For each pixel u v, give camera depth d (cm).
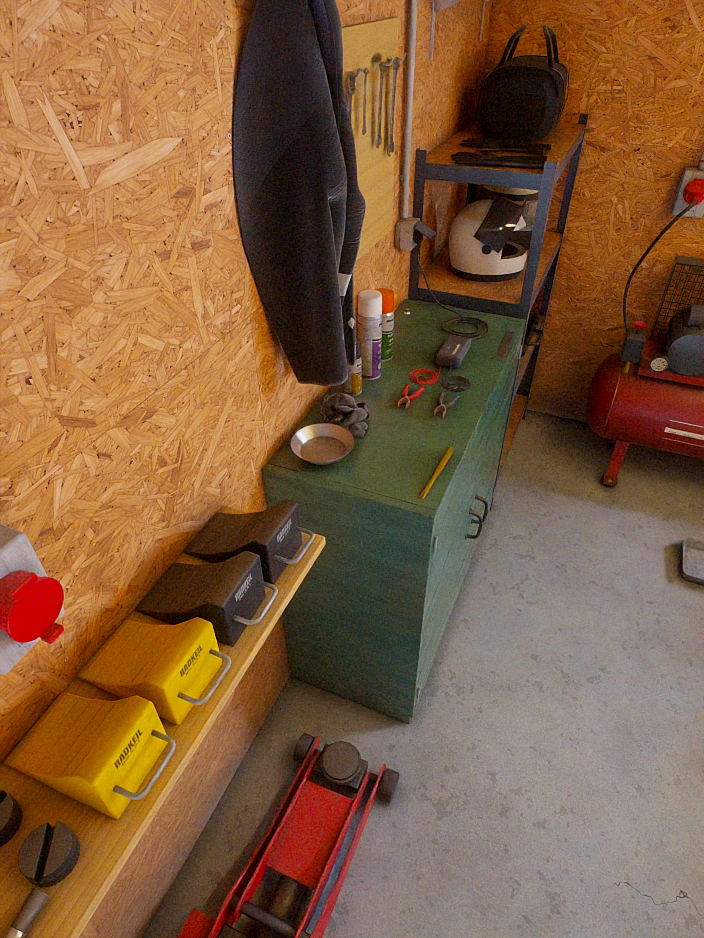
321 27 97.5
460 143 198.6
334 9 99.0
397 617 154.6
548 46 192.0
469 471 162.2
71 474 85.9
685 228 237.5
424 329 193.2
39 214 70.9
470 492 175.9
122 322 87.7
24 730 90.0
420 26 163.0
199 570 110.1
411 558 138.6
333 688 191.8
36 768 83.7
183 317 100.4
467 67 211.2
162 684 84.6
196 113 91.1
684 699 192.1
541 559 237.2
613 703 191.2
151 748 85.2
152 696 88.1
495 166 180.9
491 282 213.7
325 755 165.3
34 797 83.6
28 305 72.6
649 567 233.8
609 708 189.9
